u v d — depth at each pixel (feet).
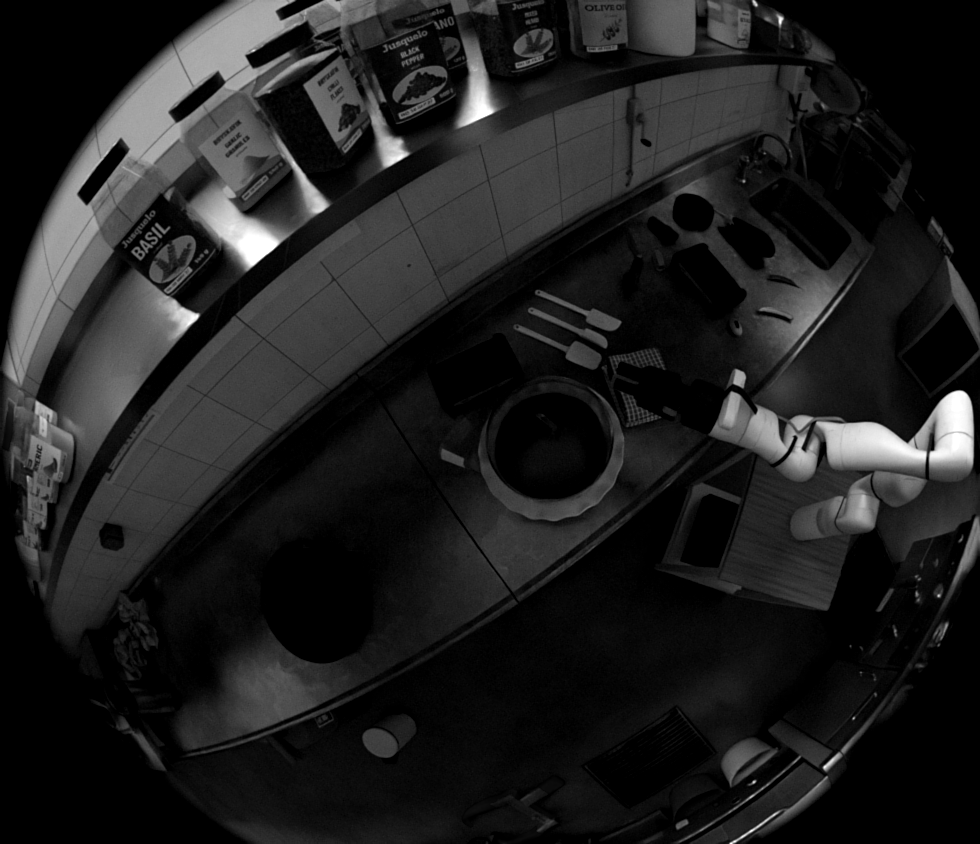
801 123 4.067
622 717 4.890
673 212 3.932
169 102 0.988
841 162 4.026
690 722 4.626
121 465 2.272
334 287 2.702
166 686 3.018
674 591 5.411
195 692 3.050
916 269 6.050
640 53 1.217
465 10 1.405
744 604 5.116
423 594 3.157
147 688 2.637
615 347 3.548
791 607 4.901
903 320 5.557
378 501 3.458
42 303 0.997
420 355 3.795
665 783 4.288
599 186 3.482
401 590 3.192
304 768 5.077
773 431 1.726
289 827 4.367
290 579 3.346
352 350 3.348
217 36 0.884
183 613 3.389
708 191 3.977
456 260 3.267
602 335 3.602
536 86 1.159
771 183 3.937
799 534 2.731
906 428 5.196
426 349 3.779
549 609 5.643
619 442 2.902
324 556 3.369
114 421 1.021
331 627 3.157
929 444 0.946
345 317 3.003
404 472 3.501
